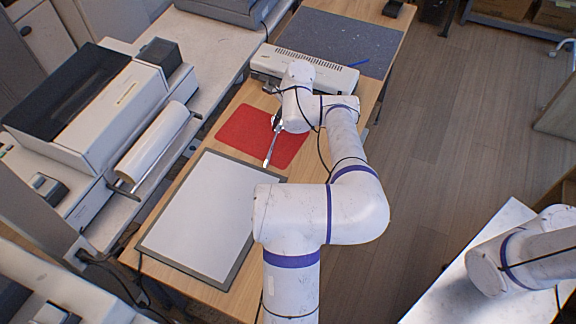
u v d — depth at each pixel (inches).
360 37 76.21
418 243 89.18
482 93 114.87
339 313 80.87
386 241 89.55
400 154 103.06
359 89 68.47
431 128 107.80
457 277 53.16
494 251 43.49
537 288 40.10
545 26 124.22
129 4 119.57
